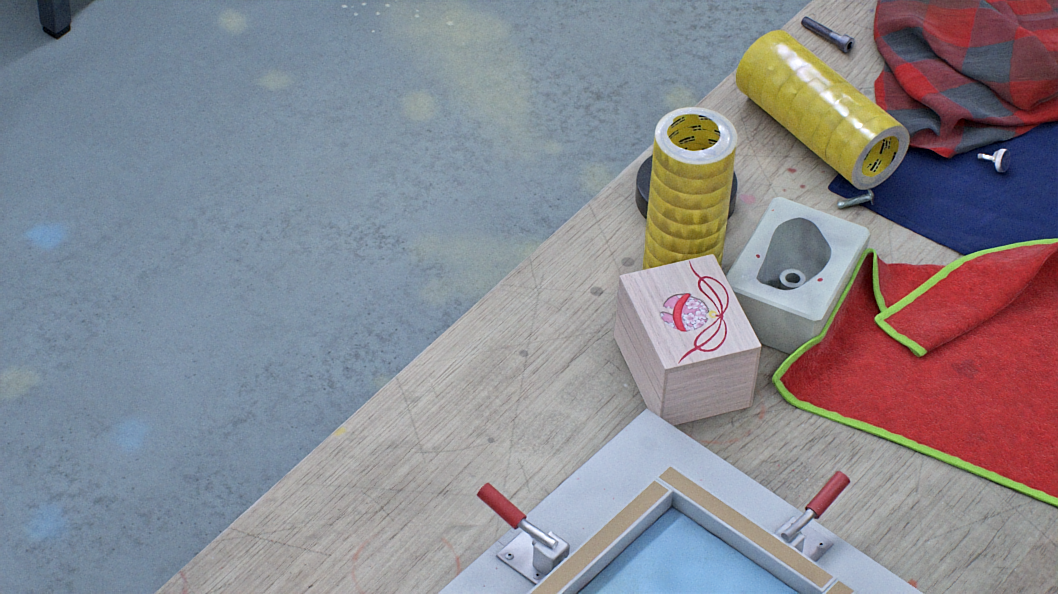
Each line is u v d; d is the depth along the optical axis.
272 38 3.397
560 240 1.971
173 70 3.350
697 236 1.889
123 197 3.195
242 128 3.283
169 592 1.741
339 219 3.181
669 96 3.347
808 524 1.776
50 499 2.879
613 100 3.338
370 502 1.797
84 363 3.013
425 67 3.369
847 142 1.981
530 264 1.953
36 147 3.248
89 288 3.092
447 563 1.764
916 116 2.069
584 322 1.915
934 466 1.834
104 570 2.816
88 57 3.362
